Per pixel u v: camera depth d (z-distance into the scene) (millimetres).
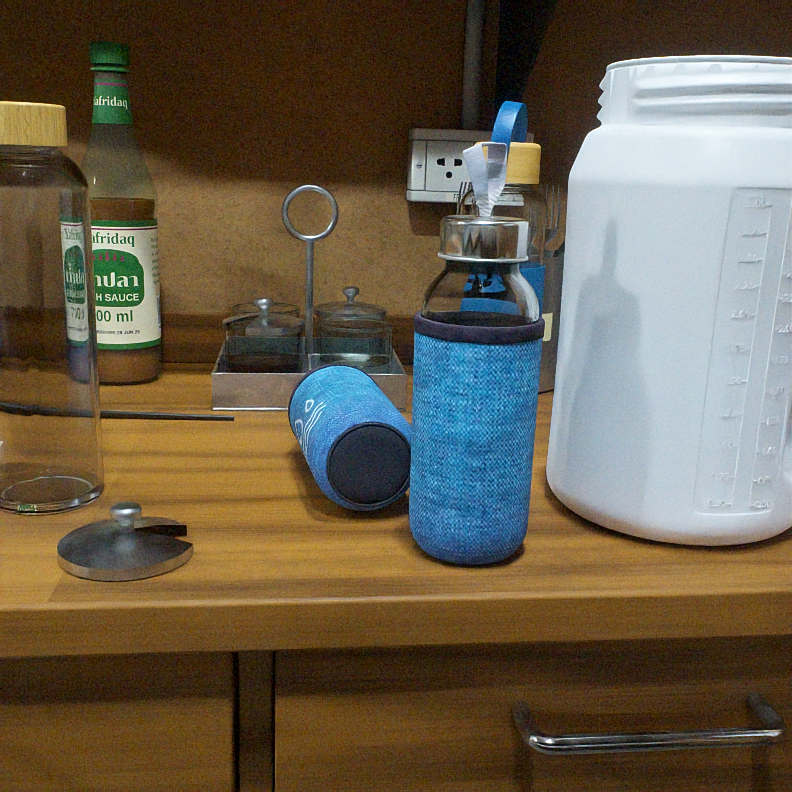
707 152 453
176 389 812
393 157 922
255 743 490
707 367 474
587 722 487
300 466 621
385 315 851
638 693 486
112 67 766
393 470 523
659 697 488
